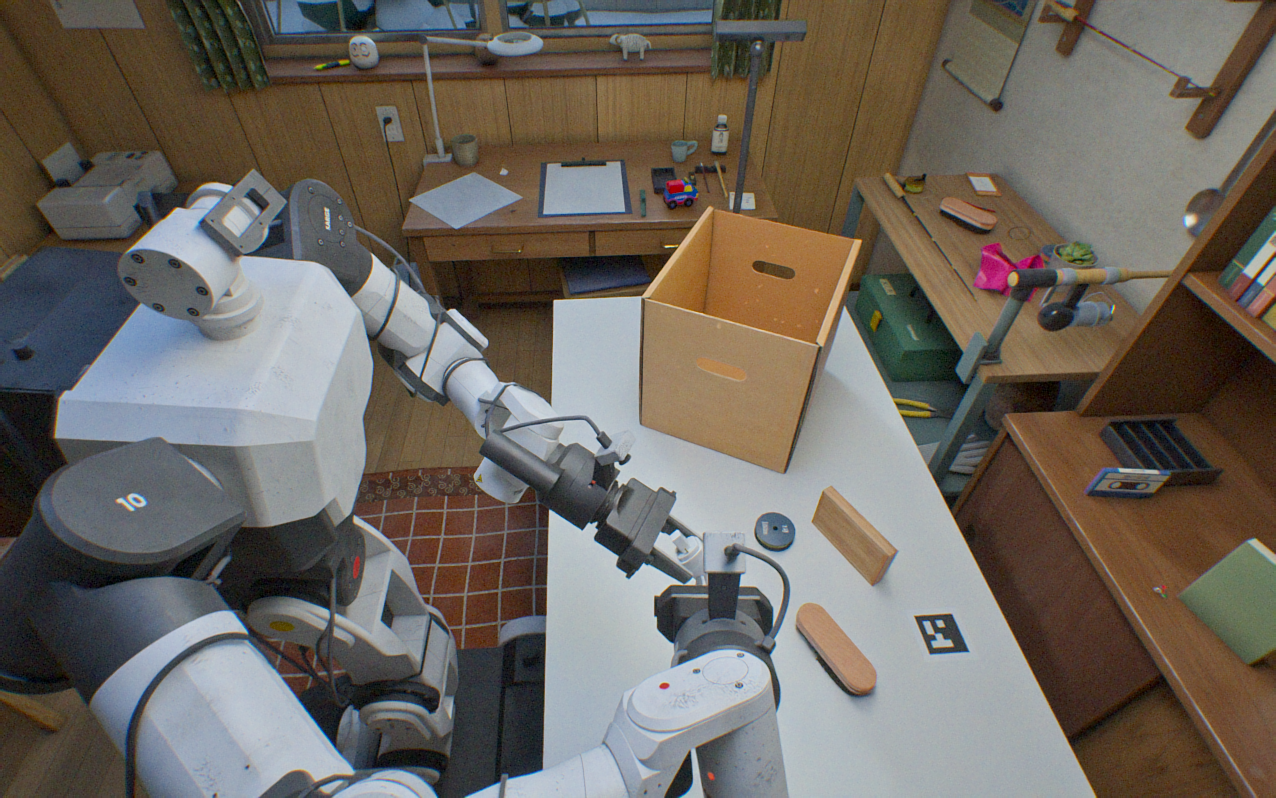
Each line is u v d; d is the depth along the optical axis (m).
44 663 0.430
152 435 0.501
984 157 1.943
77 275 0.600
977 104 1.969
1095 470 1.146
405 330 0.889
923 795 0.865
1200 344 1.114
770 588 1.083
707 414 1.237
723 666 0.480
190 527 0.448
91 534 0.397
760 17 2.046
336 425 0.626
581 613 1.055
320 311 0.632
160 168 2.267
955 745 0.908
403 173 2.427
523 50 1.959
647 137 2.368
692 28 2.263
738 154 2.270
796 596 1.072
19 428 0.524
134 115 2.237
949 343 1.739
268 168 2.391
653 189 2.092
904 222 1.663
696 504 1.207
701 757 0.469
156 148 2.322
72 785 1.550
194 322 0.543
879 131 2.389
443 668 1.114
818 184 2.530
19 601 0.408
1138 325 1.092
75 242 2.098
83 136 2.281
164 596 0.416
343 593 0.838
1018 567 1.253
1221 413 1.198
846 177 2.513
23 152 2.070
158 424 0.502
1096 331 1.341
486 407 0.835
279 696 0.418
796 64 2.209
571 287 2.207
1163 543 1.039
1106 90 1.473
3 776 1.565
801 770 0.888
